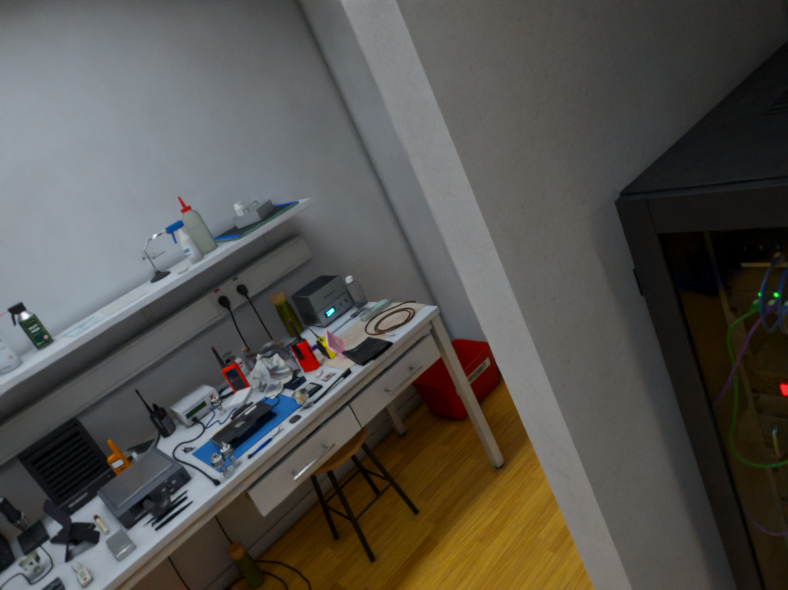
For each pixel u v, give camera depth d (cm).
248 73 260.7
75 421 207.1
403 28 79.9
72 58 219.8
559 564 200.7
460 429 287.9
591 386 105.9
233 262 258.6
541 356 97.5
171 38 240.8
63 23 217.8
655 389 118.7
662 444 120.7
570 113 100.6
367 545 235.2
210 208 252.0
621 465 112.1
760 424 117.2
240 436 196.3
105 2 226.0
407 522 247.8
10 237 209.6
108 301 229.1
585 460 105.3
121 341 232.2
